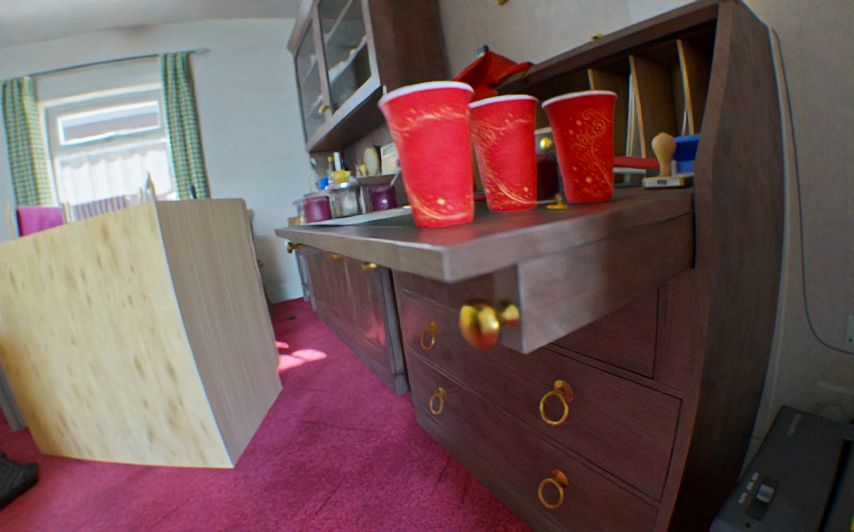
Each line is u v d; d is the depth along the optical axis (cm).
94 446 103.8
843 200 41.1
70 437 103.6
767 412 58.0
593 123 31.6
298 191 315.1
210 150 276.9
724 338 36.2
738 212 34.4
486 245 19.6
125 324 93.5
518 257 20.8
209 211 115.4
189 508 84.7
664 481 39.2
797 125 45.5
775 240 46.8
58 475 94.7
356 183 82.4
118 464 103.5
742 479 33.0
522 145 32.4
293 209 315.0
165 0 212.8
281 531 77.1
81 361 96.6
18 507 76.4
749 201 36.6
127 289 91.3
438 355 93.2
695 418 34.9
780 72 45.3
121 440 102.5
